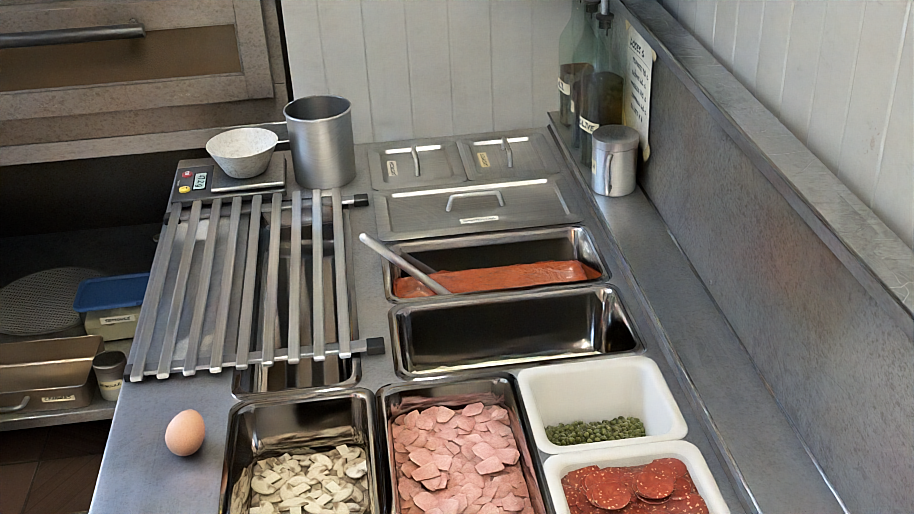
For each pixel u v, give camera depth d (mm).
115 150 1989
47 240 2989
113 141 1979
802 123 1140
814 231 1012
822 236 991
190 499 1110
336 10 1810
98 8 1805
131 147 1990
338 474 1248
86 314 2635
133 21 1806
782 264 1109
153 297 1429
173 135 1988
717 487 1087
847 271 960
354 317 1396
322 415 1261
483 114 1945
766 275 1157
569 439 1267
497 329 1444
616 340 1410
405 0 1817
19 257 2909
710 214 1322
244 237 1609
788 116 1174
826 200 1002
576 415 1306
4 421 2279
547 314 1443
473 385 1268
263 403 1245
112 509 1102
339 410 1260
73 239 2987
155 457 1171
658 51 1449
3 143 1954
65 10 1800
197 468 1152
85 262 2868
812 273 1036
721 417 1142
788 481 1051
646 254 1452
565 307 1442
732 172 1229
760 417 1139
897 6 922
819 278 1021
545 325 1451
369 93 1896
